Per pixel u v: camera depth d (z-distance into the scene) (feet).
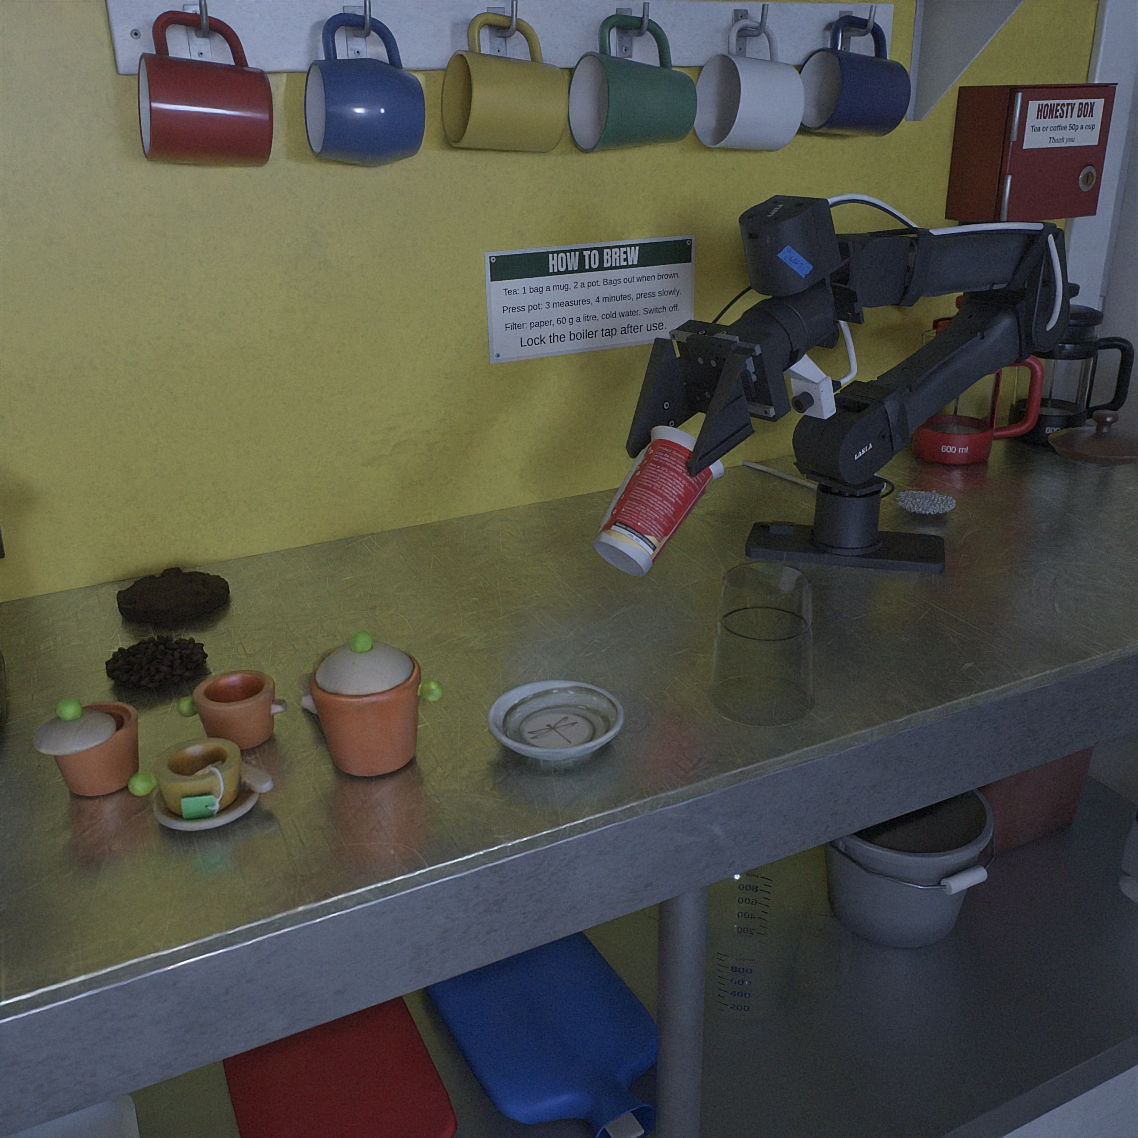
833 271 2.976
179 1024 2.009
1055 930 4.235
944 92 4.003
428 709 2.686
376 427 3.667
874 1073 3.641
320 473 3.638
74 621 3.194
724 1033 3.812
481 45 3.329
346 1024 3.697
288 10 3.066
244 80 2.903
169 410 3.356
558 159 3.616
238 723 2.482
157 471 3.404
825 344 3.167
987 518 3.780
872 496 3.380
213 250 3.250
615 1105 3.362
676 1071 2.933
